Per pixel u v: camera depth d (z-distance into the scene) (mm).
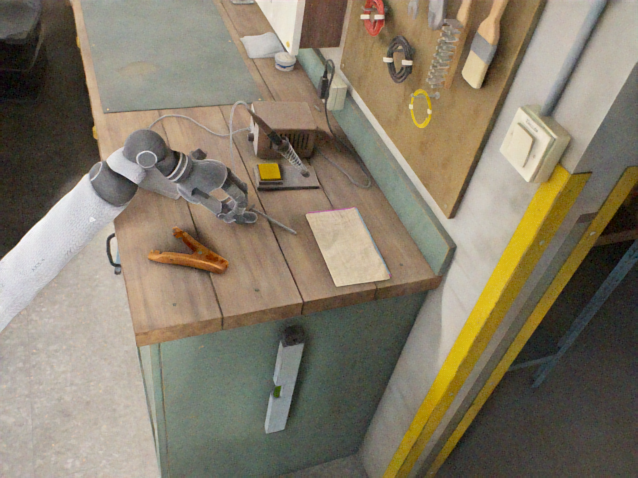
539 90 926
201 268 1173
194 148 1451
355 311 1287
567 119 881
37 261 1107
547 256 1047
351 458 1897
